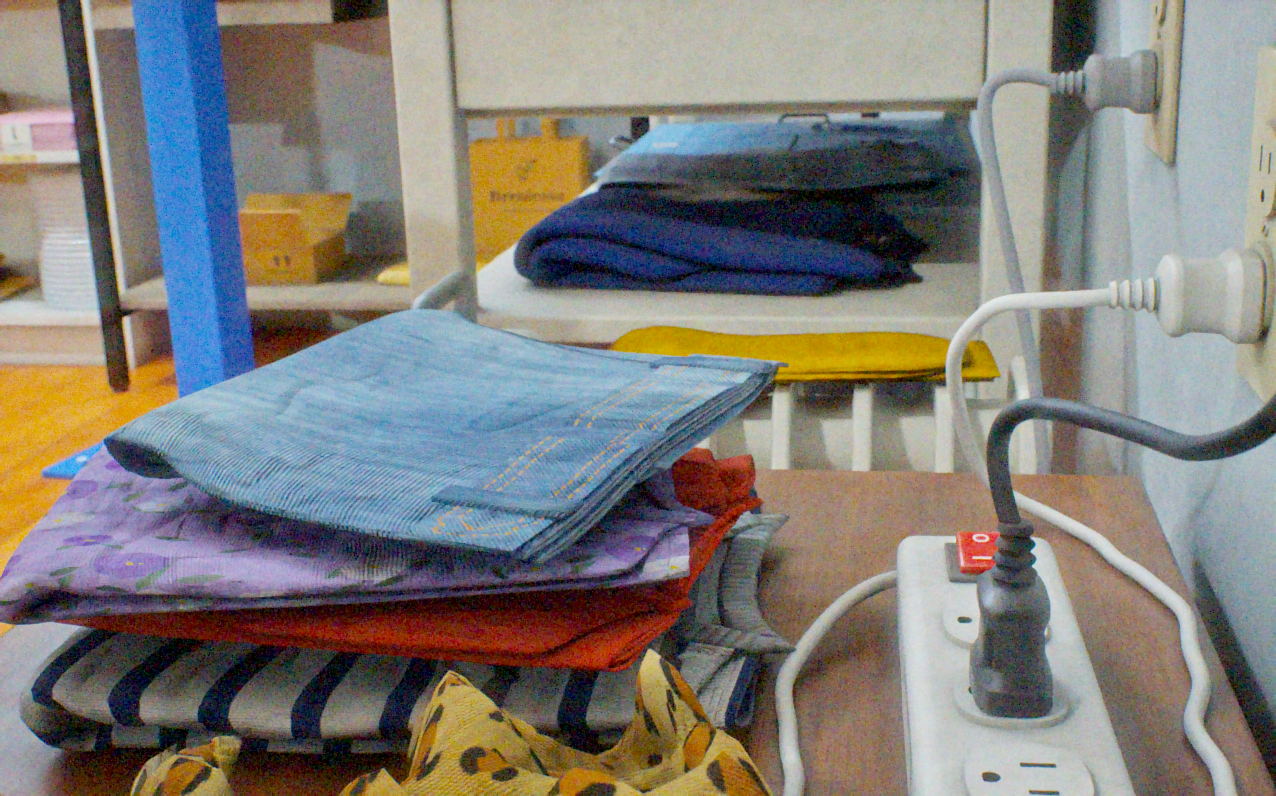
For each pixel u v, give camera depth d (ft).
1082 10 3.640
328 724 1.450
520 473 1.547
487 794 1.135
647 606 1.543
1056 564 1.647
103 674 1.507
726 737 1.121
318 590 1.443
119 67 10.967
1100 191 3.261
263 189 12.099
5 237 12.424
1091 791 1.179
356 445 1.660
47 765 1.501
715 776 1.077
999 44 3.268
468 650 1.444
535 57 3.459
